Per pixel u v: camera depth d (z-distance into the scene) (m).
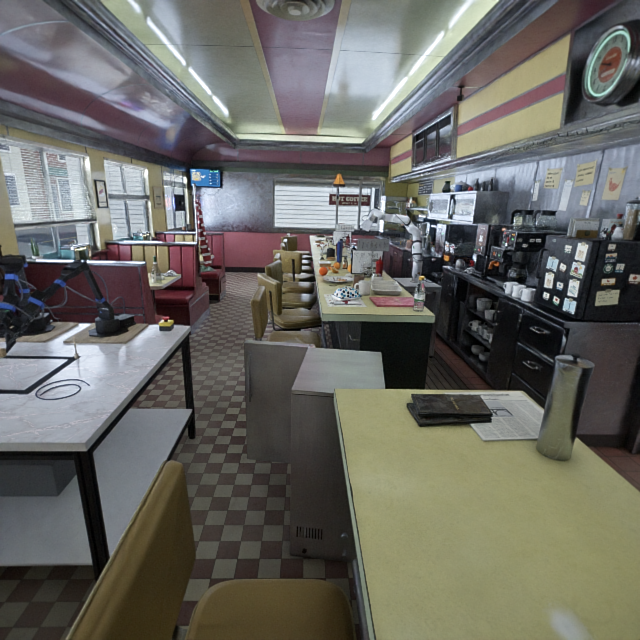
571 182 3.361
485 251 3.850
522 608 0.654
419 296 2.436
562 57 2.755
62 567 1.754
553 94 2.874
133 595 0.644
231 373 3.769
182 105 4.605
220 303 6.312
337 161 8.469
